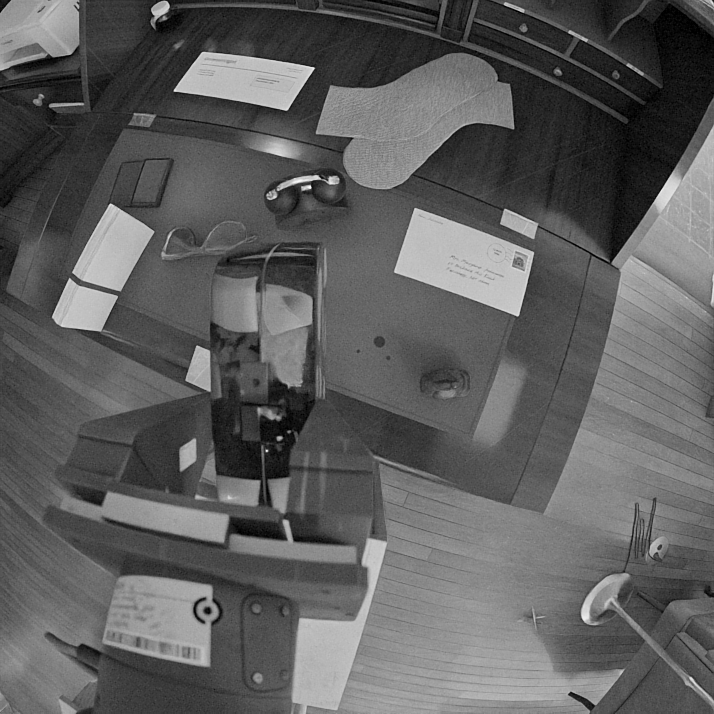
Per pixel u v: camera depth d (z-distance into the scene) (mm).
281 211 365
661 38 312
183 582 81
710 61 209
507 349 449
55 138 1146
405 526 1200
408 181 455
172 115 466
